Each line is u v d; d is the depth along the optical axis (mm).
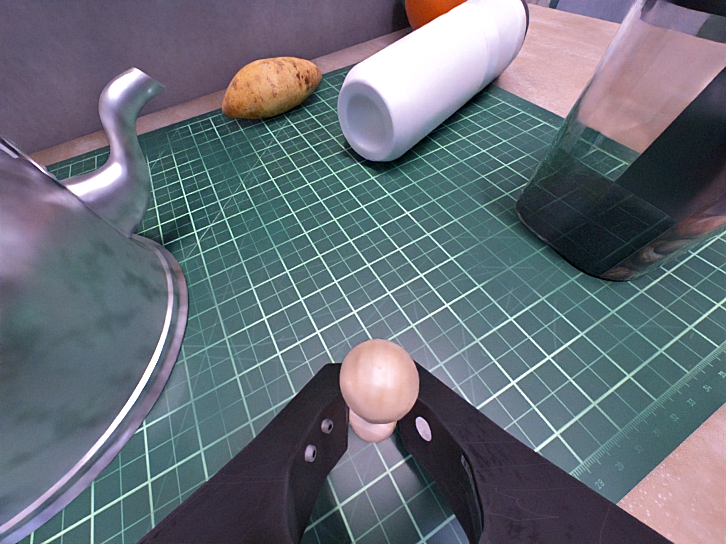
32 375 97
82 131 314
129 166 151
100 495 121
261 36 337
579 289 156
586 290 155
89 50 273
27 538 115
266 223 206
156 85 143
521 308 152
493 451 65
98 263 124
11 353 90
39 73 267
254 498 58
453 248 179
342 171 233
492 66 237
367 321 156
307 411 85
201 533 51
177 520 54
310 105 302
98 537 113
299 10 338
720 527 102
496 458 63
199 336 160
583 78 290
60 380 106
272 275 179
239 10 309
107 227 145
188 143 279
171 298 163
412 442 93
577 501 52
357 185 221
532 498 54
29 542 114
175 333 157
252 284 177
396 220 197
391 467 118
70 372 108
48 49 260
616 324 143
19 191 104
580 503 52
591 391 127
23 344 93
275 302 168
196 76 332
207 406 138
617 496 107
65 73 276
